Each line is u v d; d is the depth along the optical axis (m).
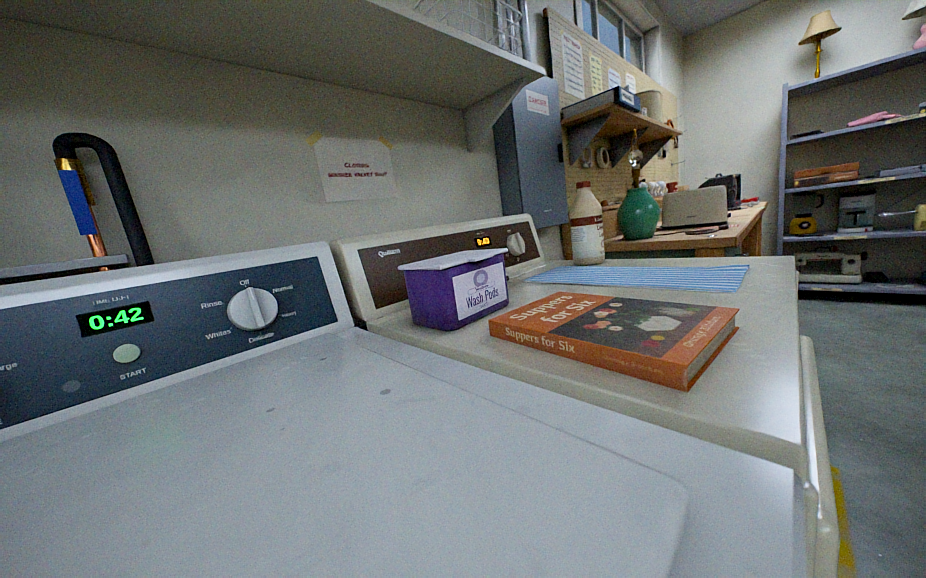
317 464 0.203
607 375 0.293
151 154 0.563
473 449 0.196
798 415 0.210
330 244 0.647
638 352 0.279
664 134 2.038
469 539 0.140
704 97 3.167
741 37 2.892
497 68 0.821
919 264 2.472
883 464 1.119
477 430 0.213
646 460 0.191
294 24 0.552
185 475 0.211
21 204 0.469
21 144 0.467
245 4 0.493
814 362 0.496
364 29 0.593
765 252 3.095
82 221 0.466
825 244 2.802
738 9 2.814
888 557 0.853
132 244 0.497
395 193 0.911
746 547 0.138
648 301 0.413
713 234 1.225
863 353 1.800
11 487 0.226
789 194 2.892
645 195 1.358
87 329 0.379
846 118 2.569
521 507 0.152
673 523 0.137
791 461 0.190
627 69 2.059
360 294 0.613
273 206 0.698
